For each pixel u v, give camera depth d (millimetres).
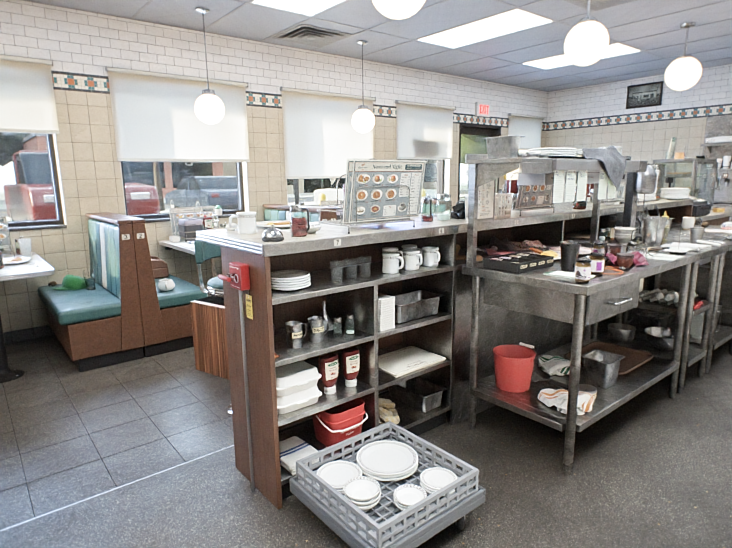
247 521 1952
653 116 7307
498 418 2751
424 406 2562
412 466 1970
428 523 1699
